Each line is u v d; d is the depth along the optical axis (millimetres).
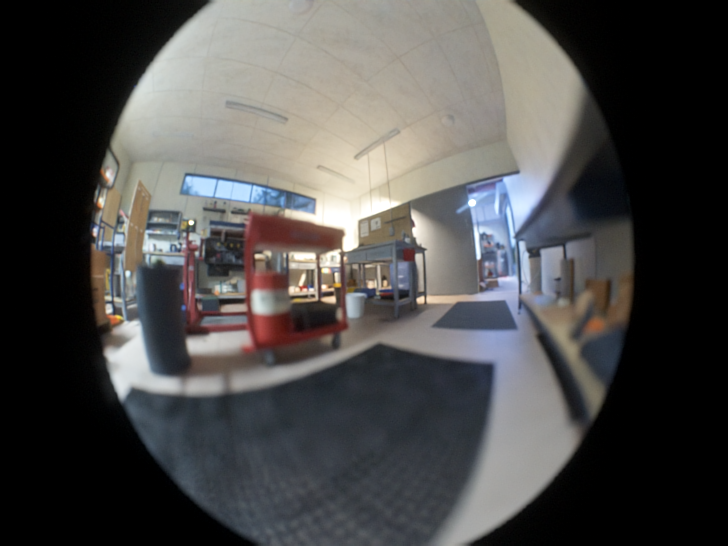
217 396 364
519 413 220
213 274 1300
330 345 1212
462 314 1665
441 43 793
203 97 851
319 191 4900
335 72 1406
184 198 1944
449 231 3227
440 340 1119
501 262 5270
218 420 253
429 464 211
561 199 234
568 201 191
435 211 3473
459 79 1258
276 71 1148
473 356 757
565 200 207
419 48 965
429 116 2159
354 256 2584
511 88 779
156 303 295
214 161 2347
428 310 2174
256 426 316
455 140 2620
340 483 180
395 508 96
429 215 3588
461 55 855
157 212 1320
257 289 861
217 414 275
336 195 5324
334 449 303
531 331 706
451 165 3170
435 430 336
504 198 4156
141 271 222
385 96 1860
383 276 4281
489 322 1196
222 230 1338
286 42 772
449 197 3206
